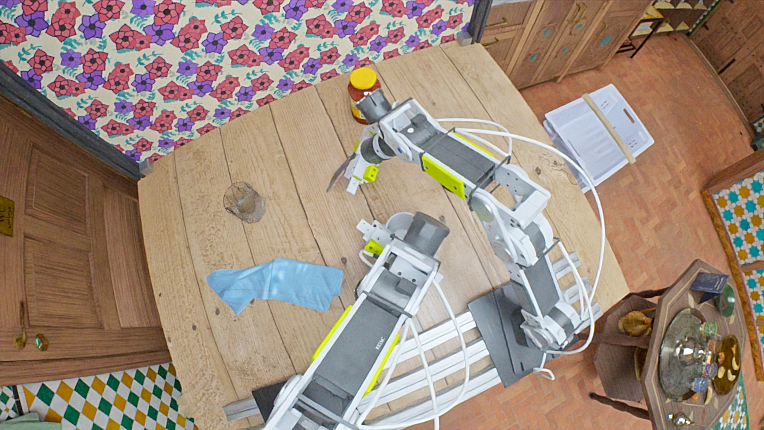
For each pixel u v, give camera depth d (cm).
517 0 95.6
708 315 76.2
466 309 72.1
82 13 34.1
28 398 42.7
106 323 93.0
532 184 38.1
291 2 60.3
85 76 46.2
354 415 27.3
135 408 85.8
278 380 67.8
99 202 114.0
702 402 66.6
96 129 60.4
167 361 119.4
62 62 39.1
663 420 67.1
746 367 123.7
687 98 192.1
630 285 150.2
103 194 120.2
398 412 62.7
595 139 154.3
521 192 41.2
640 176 169.6
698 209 162.2
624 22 138.0
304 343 70.4
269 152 84.5
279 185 81.6
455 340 70.1
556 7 111.7
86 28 37.3
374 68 92.2
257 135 86.2
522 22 116.3
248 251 76.8
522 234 40.3
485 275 74.2
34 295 61.5
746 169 117.6
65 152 94.9
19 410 37.6
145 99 63.2
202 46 59.6
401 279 39.4
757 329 122.6
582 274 73.4
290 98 89.6
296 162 83.4
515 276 47.2
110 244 115.8
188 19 51.1
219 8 52.9
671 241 156.4
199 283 74.5
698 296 78.7
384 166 82.6
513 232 40.7
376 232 58.3
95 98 52.8
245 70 73.2
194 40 56.9
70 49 38.3
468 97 88.7
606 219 161.7
